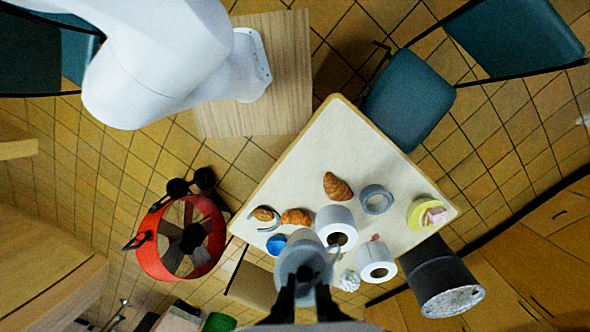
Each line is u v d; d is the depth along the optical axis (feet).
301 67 1.603
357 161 1.788
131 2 0.405
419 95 2.374
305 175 1.885
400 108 2.468
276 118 1.819
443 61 3.352
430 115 2.476
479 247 5.210
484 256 4.884
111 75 0.522
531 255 3.920
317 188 1.949
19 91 1.679
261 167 4.628
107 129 4.357
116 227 6.179
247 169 4.675
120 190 5.296
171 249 3.502
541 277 3.535
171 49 0.514
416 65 2.208
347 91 3.736
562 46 1.062
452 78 3.477
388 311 6.198
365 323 0.283
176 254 3.515
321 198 2.004
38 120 4.324
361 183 1.896
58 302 5.434
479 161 4.256
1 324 4.748
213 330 7.836
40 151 4.826
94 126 4.334
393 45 3.304
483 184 4.546
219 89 1.020
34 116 4.272
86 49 2.231
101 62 0.508
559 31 1.007
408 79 2.293
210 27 0.527
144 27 0.447
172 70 0.570
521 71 1.434
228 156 4.536
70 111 4.160
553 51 1.117
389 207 1.841
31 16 1.509
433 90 2.327
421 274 3.528
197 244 3.701
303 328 0.278
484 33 1.366
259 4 3.108
